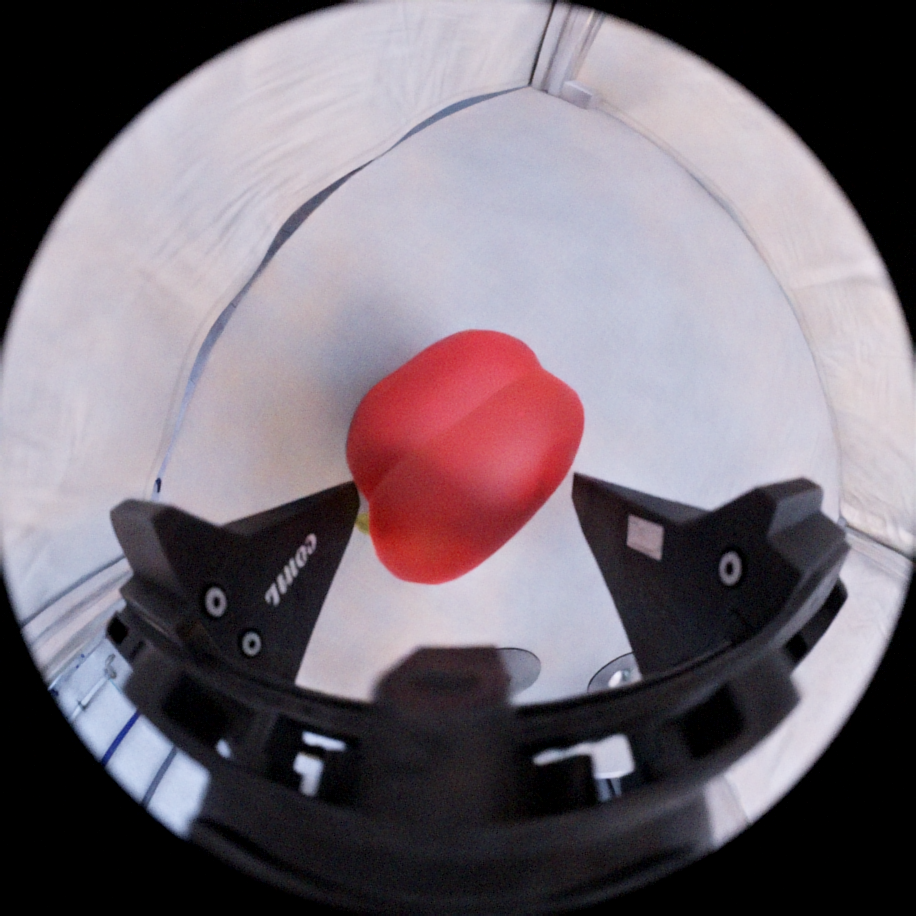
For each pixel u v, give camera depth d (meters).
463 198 0.129
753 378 0.145
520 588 0.162
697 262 0.132
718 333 0.141
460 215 0.131
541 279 0.138
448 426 0.083
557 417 0.084
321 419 0.147
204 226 0.072
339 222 0.129
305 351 0.141
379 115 0.082
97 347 0.052
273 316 0.137
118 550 0.113
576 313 0.141
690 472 0.155
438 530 0.079
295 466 0.150
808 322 0.120
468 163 0.123
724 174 0.082
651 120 0.082
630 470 0.153
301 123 0.059
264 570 0.057
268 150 0.065
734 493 0.158
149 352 0.094
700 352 0.143
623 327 0.141
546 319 0.141
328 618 0.165
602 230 0.132
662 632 0.051
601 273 0.137
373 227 0.131
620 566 0.072
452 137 0.118
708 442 0.152
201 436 0.146
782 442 0.153
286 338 0.140
